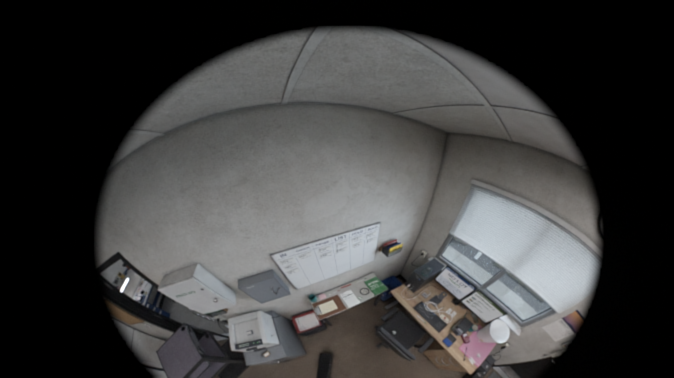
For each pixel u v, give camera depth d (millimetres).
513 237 679
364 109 493
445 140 845
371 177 823
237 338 824
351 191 831
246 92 184
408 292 1459
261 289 900
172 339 506
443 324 1060
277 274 999
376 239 1275
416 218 1404
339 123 513
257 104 292
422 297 1382
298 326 1479
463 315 1103
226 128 315
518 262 666
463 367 635
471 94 162
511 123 217
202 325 1415
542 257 473
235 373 828
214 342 867
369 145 663
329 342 1517
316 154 587
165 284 422
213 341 874
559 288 319
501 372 608
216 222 549
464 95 185
